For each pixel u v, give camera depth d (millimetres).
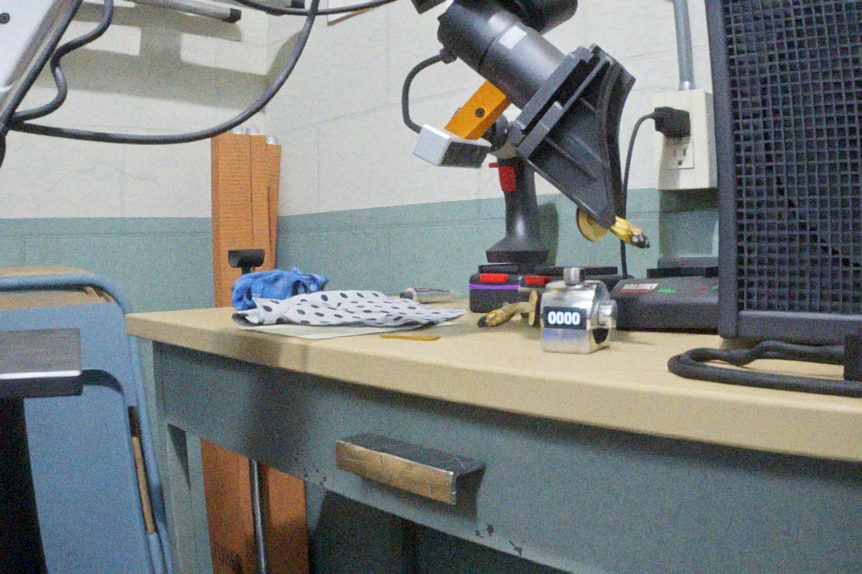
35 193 1192
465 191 1126
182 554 919
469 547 1151
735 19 495
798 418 321
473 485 520
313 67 1397
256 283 931
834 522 332
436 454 532
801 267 462
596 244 961
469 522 524
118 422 1086
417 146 564
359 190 1308
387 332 673
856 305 434
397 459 526
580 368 448
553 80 519
